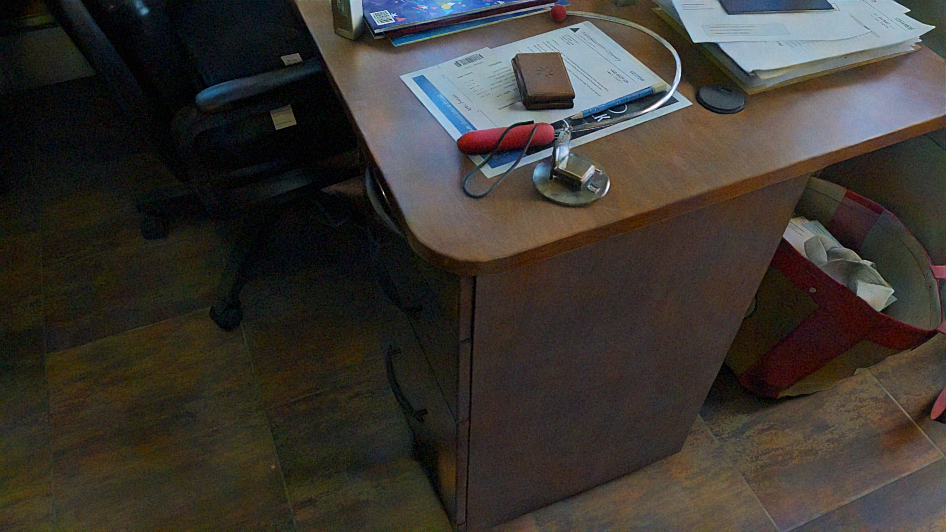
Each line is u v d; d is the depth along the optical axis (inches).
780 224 37.88
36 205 72.57
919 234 63.83
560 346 37.86
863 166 67.52
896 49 39.50
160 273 67.05
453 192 31.82
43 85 84.99
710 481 54.73
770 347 56.12
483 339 34.61
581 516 52.78
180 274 67.02
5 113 80.18
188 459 55.03
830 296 50.27
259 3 58.00
